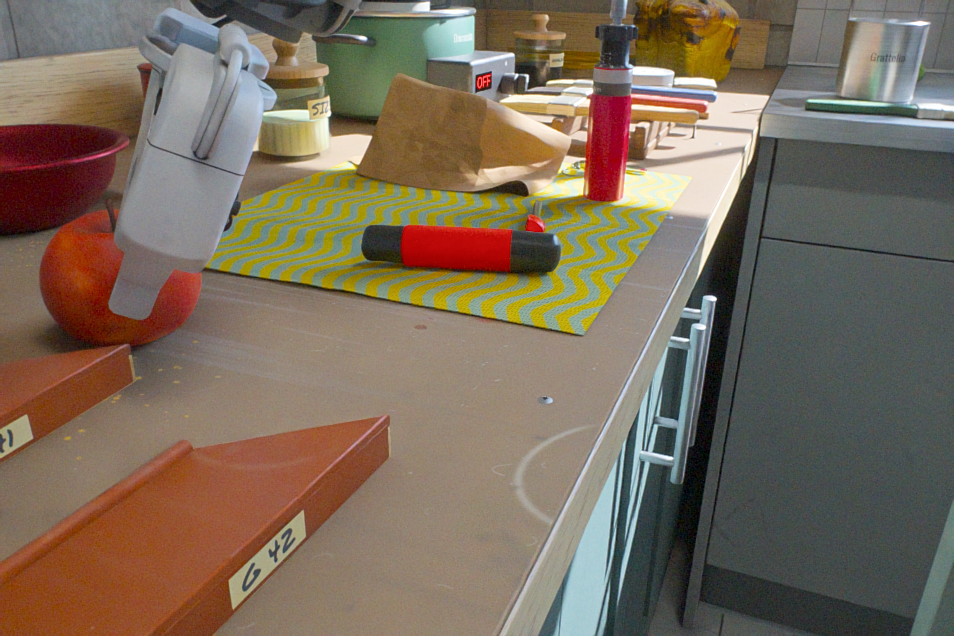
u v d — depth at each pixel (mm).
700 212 630
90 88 803
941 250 1030
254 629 230
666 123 906
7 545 261
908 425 1131
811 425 1186
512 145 710
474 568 254
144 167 289
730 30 1305
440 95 703
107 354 345
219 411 340
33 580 218
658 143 869
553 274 493
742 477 1262
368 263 506
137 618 206
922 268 1047
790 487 1236
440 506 283
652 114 805
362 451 288
